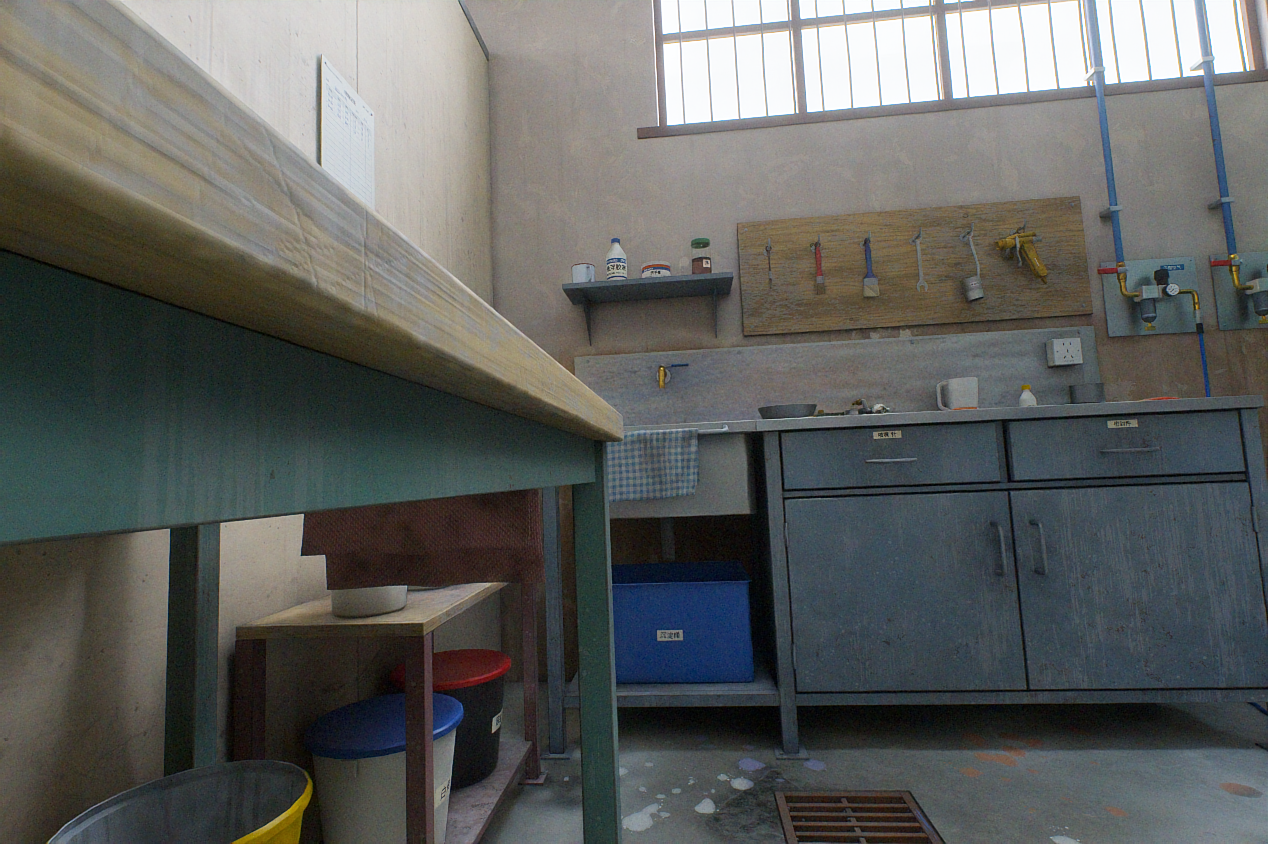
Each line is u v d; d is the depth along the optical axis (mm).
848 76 2487
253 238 122
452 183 1989
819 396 2196
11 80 79
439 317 214
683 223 2316
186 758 764
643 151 2356
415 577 897
